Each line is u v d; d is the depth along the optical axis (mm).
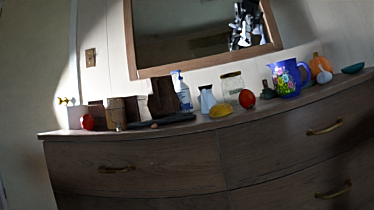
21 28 1155
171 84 746
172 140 487
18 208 747
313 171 430
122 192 442
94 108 677
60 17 1146
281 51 996
